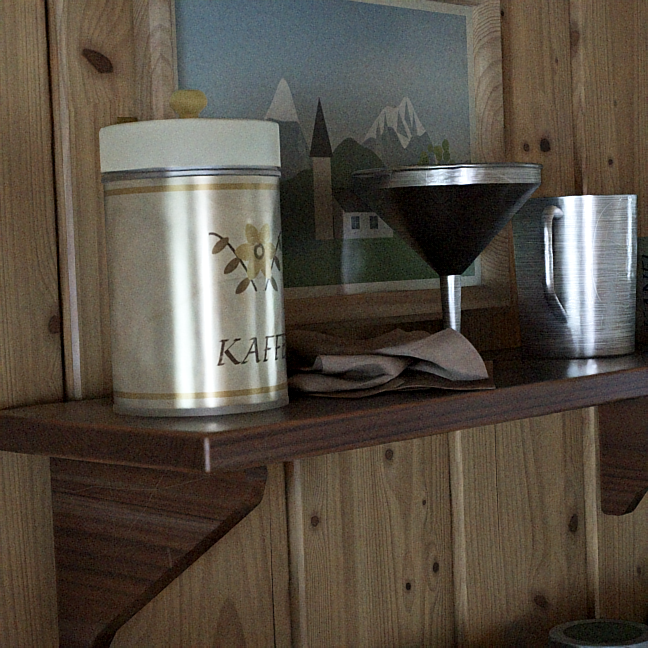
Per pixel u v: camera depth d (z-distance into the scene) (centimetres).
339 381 83.9
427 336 91.0
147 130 75.5
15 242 84.7
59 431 76.4
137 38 90.0
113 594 82.4
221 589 96.1
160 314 76.1
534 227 103.4
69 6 87.1
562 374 91.3
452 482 113.7
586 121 124.7
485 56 112.5
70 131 87.3
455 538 113.9
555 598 122.2
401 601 108.6
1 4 83.8
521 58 118.2
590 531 126.4
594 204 101.8
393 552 107.9
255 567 98.2
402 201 92.1
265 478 75.3
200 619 94.8
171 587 93.1
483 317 115.1
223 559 96.2
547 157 120.8
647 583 132.1
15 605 84.9
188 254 75.7
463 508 113.6
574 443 124.3
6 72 84.1
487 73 112.6
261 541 98.7
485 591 115.6
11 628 84.7
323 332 102.5
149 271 76.2
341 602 104.1
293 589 101.7
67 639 85.8
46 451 77.4
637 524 130.9
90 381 88.5
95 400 86.4
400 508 108.4
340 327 101.3
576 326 102.7
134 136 75.9
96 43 88.6
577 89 124.4
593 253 102.1
